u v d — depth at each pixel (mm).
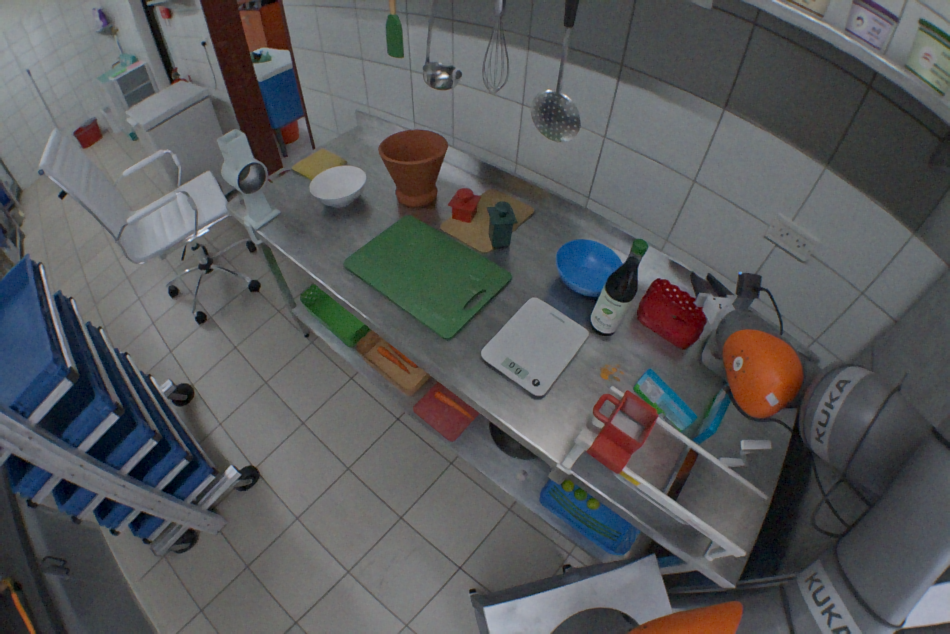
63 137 1246
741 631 285
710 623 321
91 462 781
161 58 2886
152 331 2014
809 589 261
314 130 1802
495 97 1049
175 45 2217
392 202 1227
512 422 824
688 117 728
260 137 2532
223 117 2468
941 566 145
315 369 1871
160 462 1061
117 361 1126
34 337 745
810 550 498
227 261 2302
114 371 1073
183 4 1610
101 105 3701
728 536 565
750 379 521
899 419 281
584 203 1103
